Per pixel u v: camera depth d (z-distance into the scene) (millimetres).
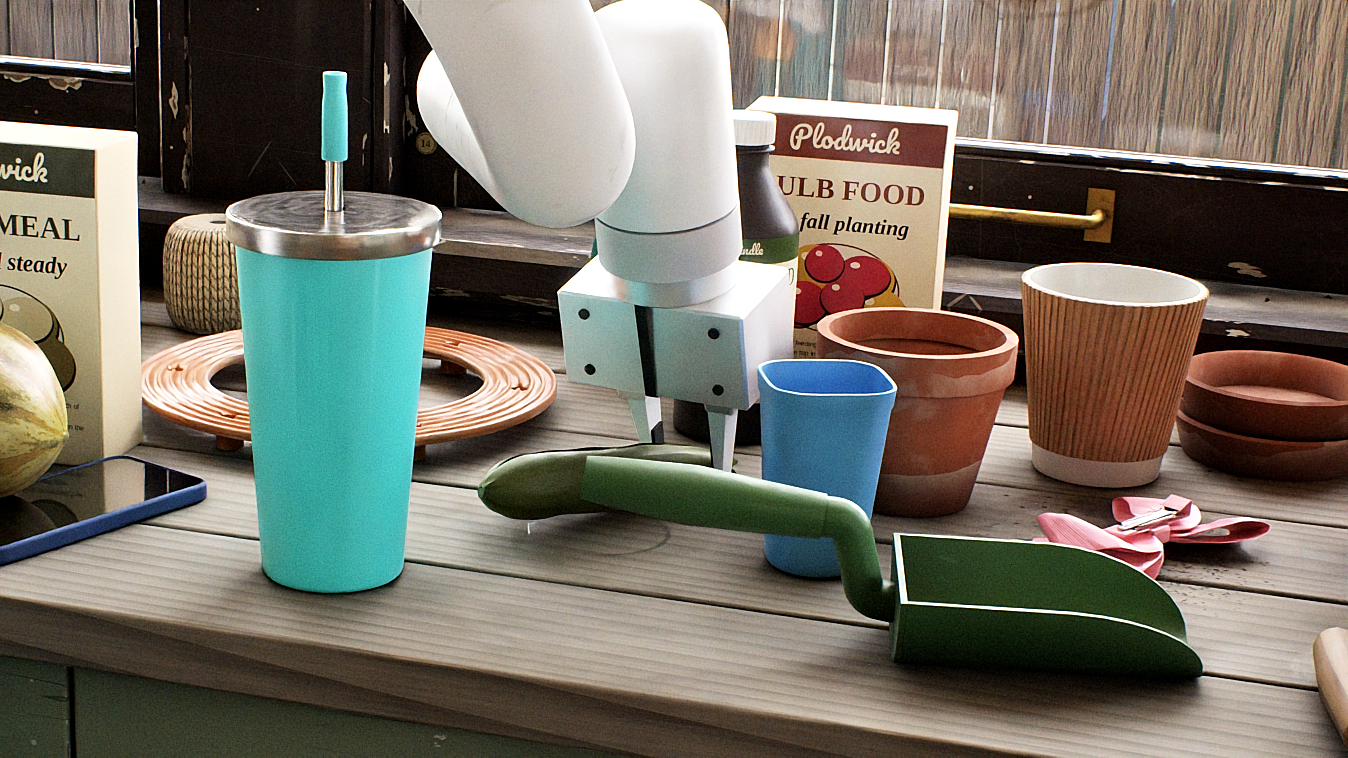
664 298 1208
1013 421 1451
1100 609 1112
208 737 1139
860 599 1079
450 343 1508
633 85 1149
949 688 1049
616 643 1085
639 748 1039
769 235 1346
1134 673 1059
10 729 1172
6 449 1169
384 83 1650
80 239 1262
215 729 1137
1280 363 1437
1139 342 1291
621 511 1264
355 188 1674
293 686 1082
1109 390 1304
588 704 1040
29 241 1269
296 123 1673
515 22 1051
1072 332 1300
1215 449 1366
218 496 1264
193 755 1145
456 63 1056
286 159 1683
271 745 1130
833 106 1463
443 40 1054
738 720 1021
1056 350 1312
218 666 1091
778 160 1446
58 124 1777
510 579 1159
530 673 1048
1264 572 1208
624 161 1105
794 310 1385
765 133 1346
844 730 1008
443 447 1360
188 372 1419
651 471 1070
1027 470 1359
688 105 1156
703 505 1066
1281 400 1337
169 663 1098
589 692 1038
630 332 1232
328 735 1119
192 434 1366
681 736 1031
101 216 1260
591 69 1075
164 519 1226
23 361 1188
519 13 1051
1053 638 1040
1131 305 1283
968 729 1007
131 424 1329
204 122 1694
